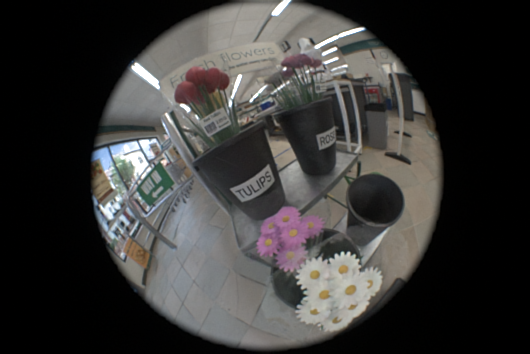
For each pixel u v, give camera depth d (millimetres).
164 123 305
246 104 10752
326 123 286
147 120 2056
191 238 1035
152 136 2654
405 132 671
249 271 559
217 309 298
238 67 292
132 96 659
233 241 833
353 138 1113
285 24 862
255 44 257
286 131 361
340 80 513
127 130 1171
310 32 1165
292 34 1344
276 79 341
